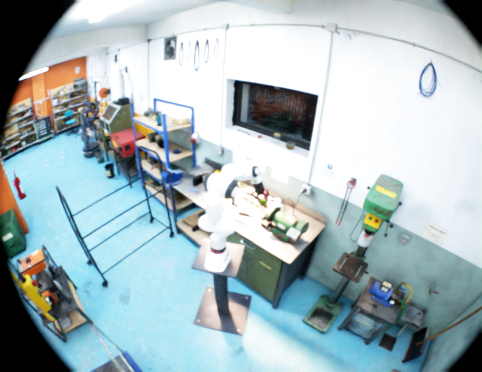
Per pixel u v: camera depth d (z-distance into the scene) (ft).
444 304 5.260
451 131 3.995
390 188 4.867
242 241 7.064
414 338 5.925
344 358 5.850
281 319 7.265
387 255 6.349
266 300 7.932
